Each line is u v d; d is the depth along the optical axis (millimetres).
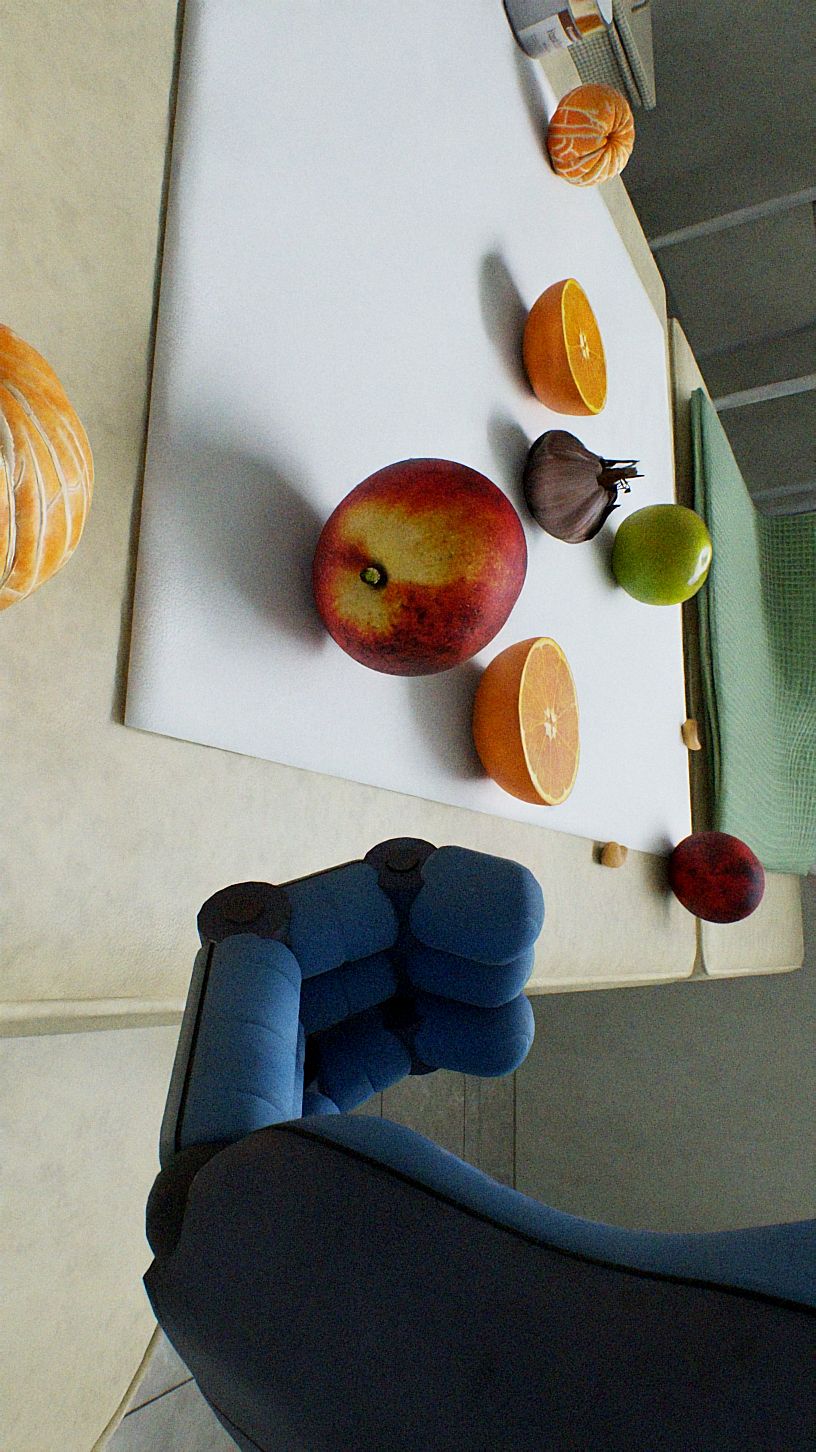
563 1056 1873
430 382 394
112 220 235
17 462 140
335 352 326
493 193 485
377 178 367
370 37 373
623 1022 1831
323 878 129
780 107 2019
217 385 265
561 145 563
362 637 273
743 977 1745
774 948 1127
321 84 334
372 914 126
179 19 267
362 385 341
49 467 145
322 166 330
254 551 274
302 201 315
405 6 407
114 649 224
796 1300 67
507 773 373
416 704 355
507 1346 71
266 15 306
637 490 704
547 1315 72
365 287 350
